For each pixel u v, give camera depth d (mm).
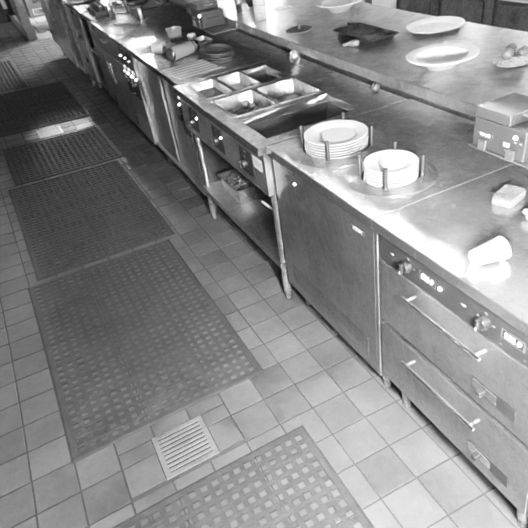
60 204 4378
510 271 1614
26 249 3887
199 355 2821
